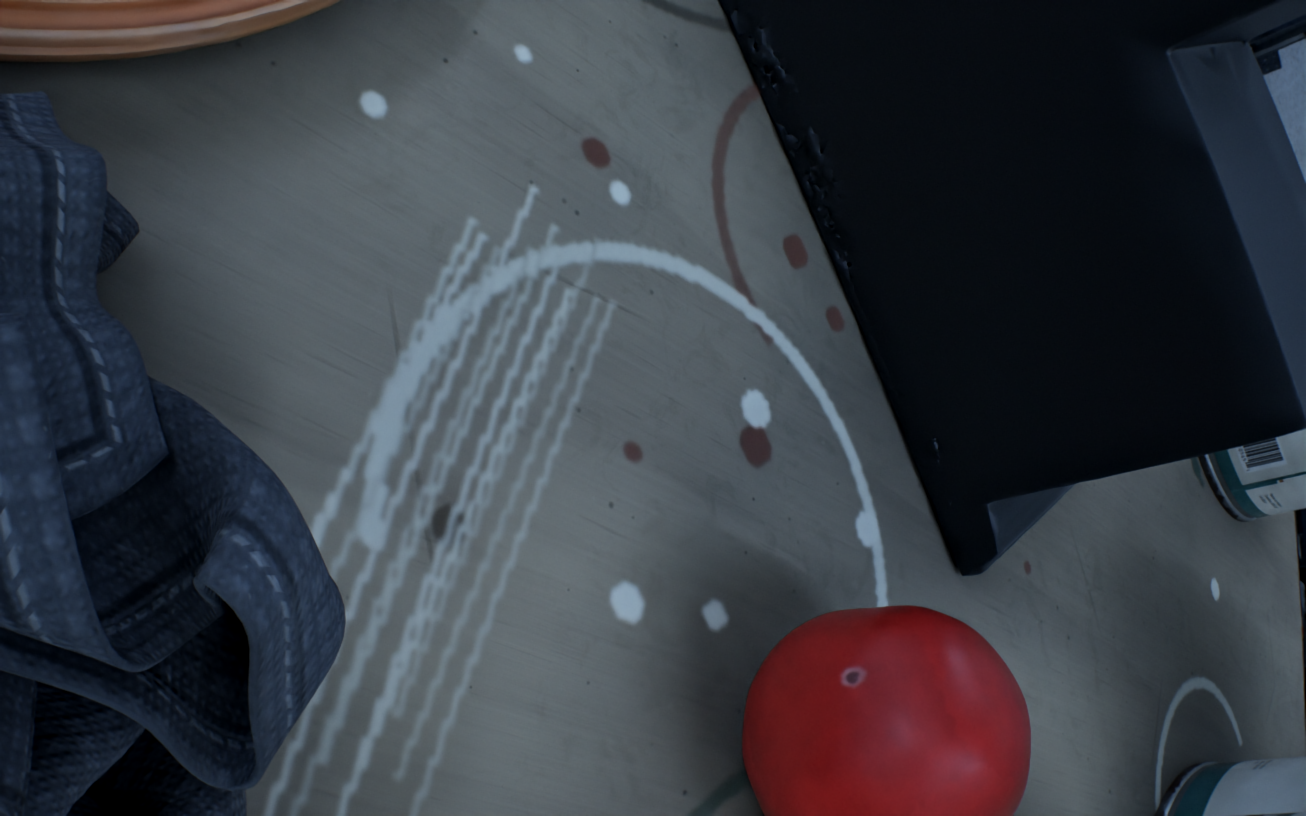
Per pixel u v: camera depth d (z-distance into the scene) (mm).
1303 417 236
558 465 233
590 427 242
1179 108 233
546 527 227
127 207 182
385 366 211
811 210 317
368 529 200
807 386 295
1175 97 233
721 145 296
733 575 260
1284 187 272
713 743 243
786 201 310
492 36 250
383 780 189
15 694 110
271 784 175
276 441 192
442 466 214
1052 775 334
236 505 123
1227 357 244
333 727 185
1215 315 243
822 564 282
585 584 230
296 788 178
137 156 185
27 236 127
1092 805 347
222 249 193
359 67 222
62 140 143
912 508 315
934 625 216
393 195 221
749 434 275
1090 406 274
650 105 281
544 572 224
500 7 254
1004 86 261
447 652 205
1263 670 483
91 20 163
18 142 134
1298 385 237
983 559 312
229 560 118
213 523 128
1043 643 347
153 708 125
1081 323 268
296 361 198
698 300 275
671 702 238
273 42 209
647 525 246
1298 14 264
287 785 177
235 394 188
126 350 134
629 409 251
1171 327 252
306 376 199
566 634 224
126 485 128
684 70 294
